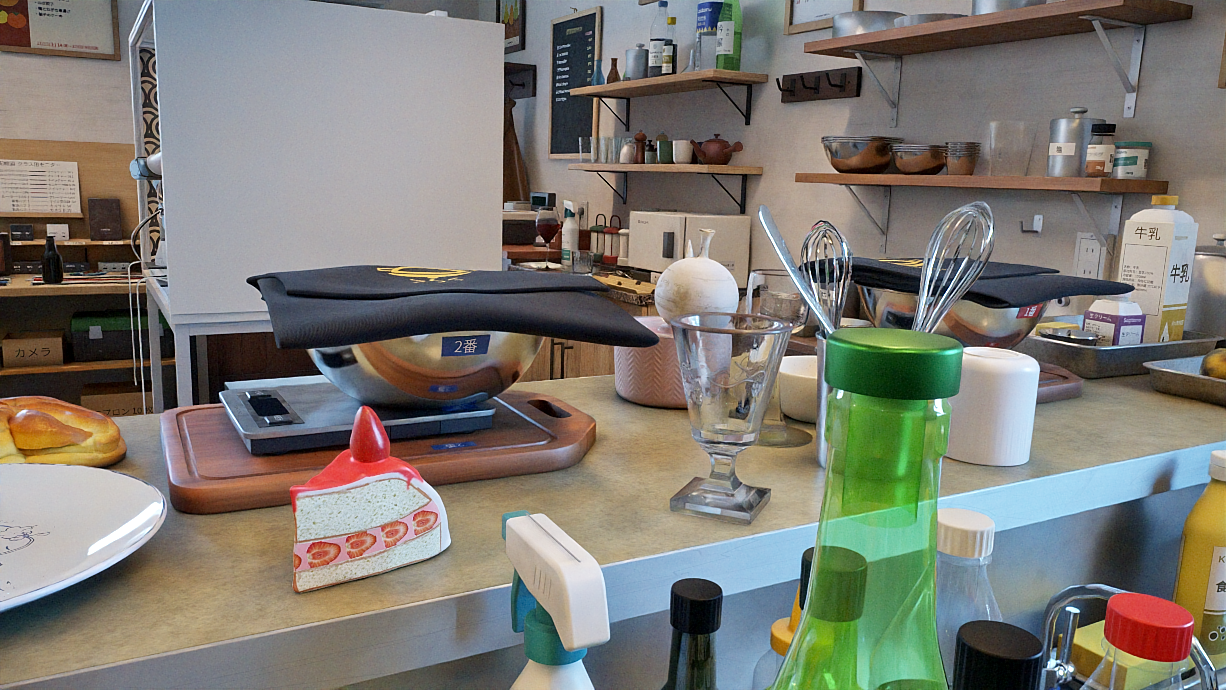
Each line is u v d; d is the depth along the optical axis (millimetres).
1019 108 2111
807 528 662
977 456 820
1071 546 863
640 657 632
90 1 3989
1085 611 893
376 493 543
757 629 682
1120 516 895
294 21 2409
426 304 673
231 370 4673
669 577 607
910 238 2411
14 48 3876
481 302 689
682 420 939
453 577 556
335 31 2463
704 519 666
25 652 456
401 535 559
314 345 628
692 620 536
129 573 547
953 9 2251
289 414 750
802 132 2745
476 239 2759
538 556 483
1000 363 806
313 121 2475
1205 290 1463
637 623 626
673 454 822
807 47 2385
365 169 2564
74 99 4029
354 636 506
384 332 644
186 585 534
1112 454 868
